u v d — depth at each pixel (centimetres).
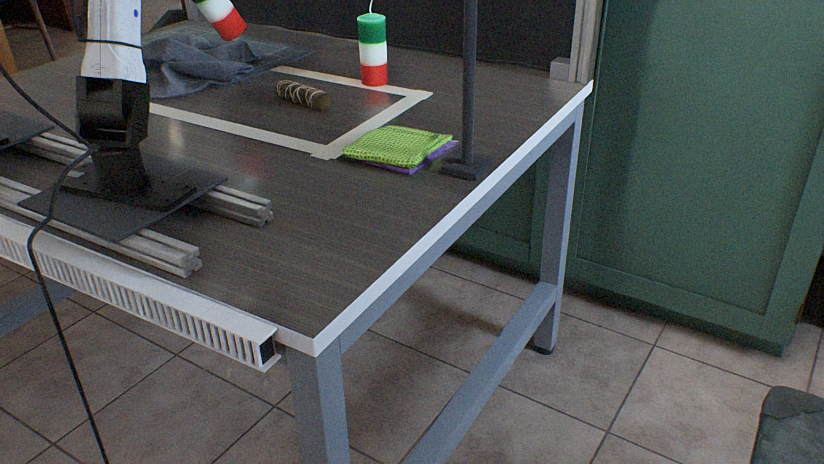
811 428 110.0
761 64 142.8
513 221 195.5
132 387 170.5
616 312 190.5
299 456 151.1
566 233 159.2
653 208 170.1
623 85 160.5
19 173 111.2
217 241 92.5
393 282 90.3
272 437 155.8
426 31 158.6
